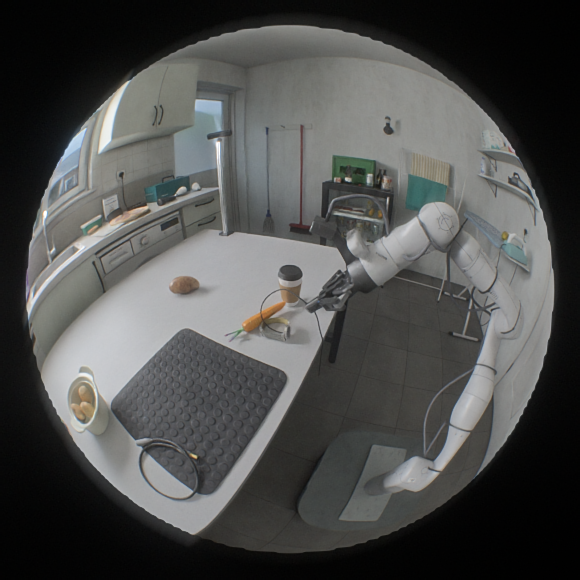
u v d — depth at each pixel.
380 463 0.528
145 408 0.337
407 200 1.534
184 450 0.269
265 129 2.036
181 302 0.649
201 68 1.027
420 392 1.050
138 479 0.180
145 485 0.175
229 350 0.496
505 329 0.278
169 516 0.116
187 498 0.186
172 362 0.453
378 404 1.034
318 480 0.510
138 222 0.863
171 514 0.127
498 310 0.315
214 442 0.306
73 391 0.248
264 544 0.297
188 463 0.257
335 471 0.536
